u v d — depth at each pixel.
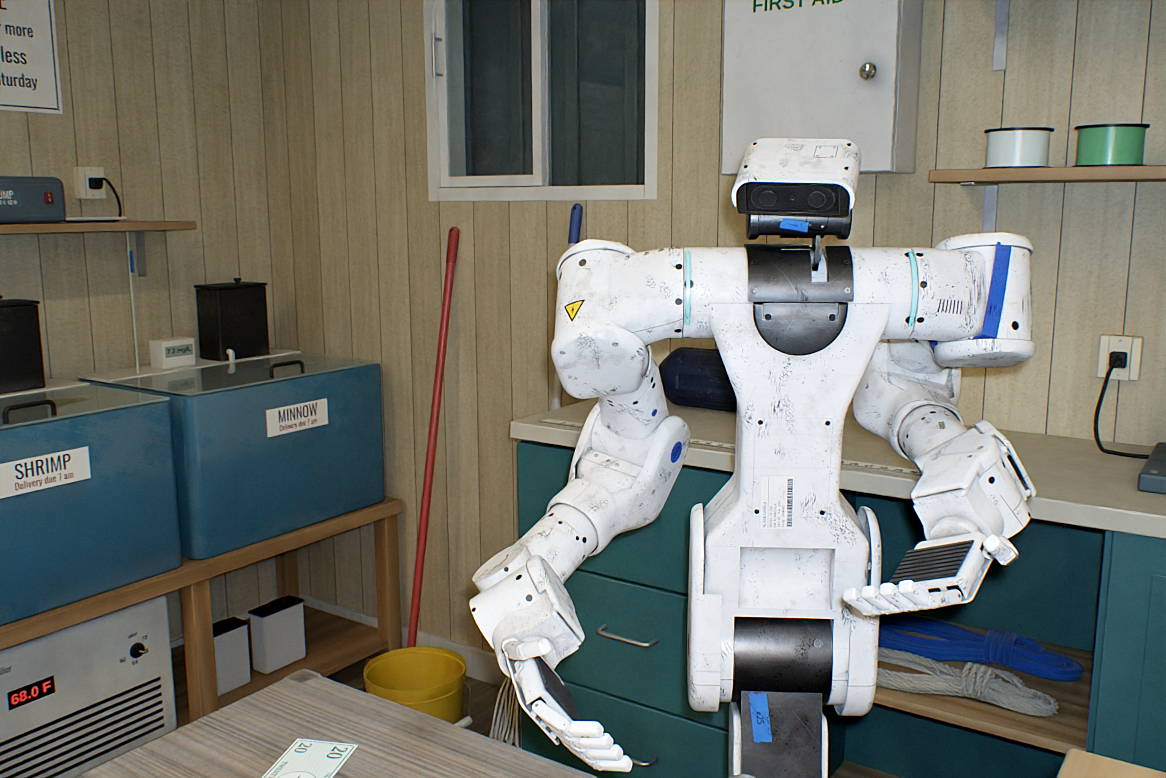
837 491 1.177
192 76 2.907
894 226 2.122
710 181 2.341
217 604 3.149
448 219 2.793
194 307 2.984
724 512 1.213
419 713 1.116
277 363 2.645
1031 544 2.031
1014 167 1.804
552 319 2.646
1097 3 1.859
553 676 1.069
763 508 1.184
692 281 1.121
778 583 1.236
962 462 1.076
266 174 3.148
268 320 3.206
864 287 1.107
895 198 2.113
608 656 2.103
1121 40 1.846
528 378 2.718
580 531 1.294
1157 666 1.525
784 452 1.163
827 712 2.201
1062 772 0.774
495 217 2.701
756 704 1.240
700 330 1.145
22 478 2.097
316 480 2.755
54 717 2.248
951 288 1.114
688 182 2.372
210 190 2.991
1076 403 1.976
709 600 1.211
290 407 2.654
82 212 2.680
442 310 2.769
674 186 2.394
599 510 1.313
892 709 2.245
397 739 1.061
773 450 1.164
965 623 2.128
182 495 2.470
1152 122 1.838
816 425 1.152
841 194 1.057
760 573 1.238
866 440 1.953
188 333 2.976
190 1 2.878
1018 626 2.068
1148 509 1.506
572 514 1.304
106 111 2.707
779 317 1.112
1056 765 2.065
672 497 1.962
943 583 0.979
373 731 1.077
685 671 2.003
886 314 1.111
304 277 3.149
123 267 2.790
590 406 2.291
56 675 2.243
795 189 1.068
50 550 2.164
